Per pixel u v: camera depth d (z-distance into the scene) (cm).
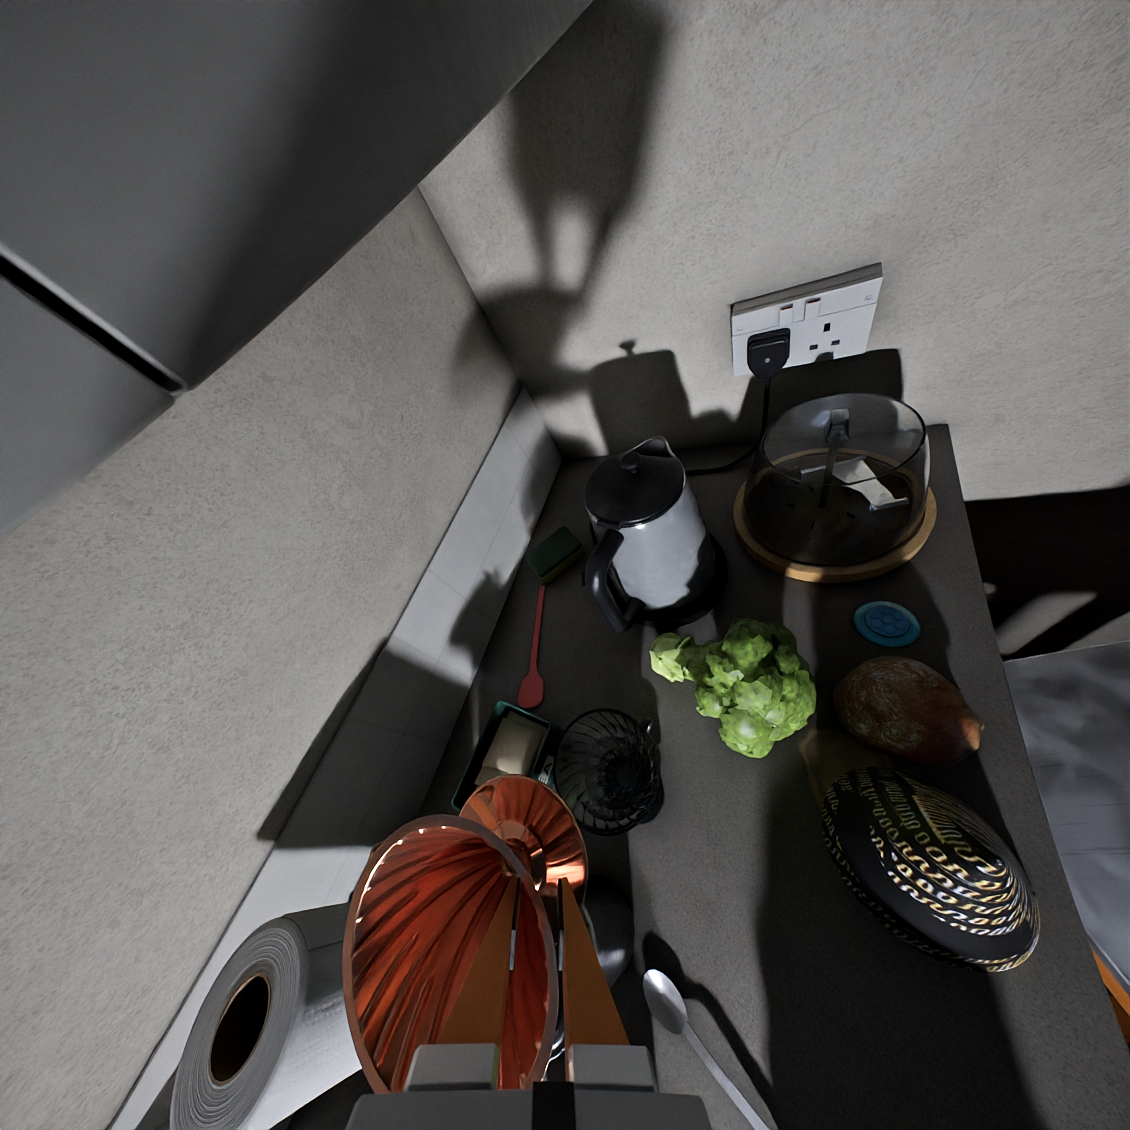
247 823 38.5
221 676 35.9
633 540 44.0
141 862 32.7
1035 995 31.4
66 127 8.8
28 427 8.3
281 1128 43.6
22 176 8.3
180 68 10.2
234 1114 27.2
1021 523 68.1
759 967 36.3
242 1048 30.8
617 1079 12.2
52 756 28.7
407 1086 11.9
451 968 22.4
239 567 36.6
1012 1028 31.0
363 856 48.8
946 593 46.0
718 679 38.8
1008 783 36.8
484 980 15.2
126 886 32.2
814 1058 33.1
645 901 41.4
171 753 33.5
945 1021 32.0
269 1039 28.5
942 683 38.4
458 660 61.3
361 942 21.0
